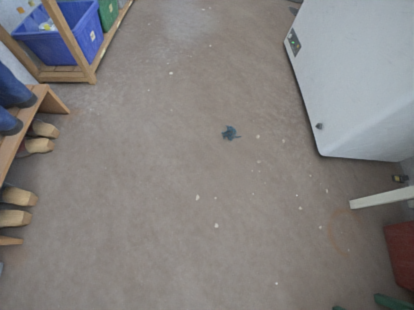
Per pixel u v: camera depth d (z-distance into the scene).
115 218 0.716
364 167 0.915
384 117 0.543
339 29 0.720
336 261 0.702
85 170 0.789
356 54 0.637
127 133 0.886
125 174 0.798
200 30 1.318
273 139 0.939
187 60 1.150
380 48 0.530
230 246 0.706
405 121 0.545
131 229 0.704
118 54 1.134
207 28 1.338
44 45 0.820
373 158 0.863
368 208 0.814
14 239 0.598
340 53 0.725
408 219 0.803
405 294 0.650
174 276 0.646
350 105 0.679
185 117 0.953
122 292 0.607
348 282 0.666
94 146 0.843
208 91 1.045
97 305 0.580
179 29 1.304
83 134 0.865
